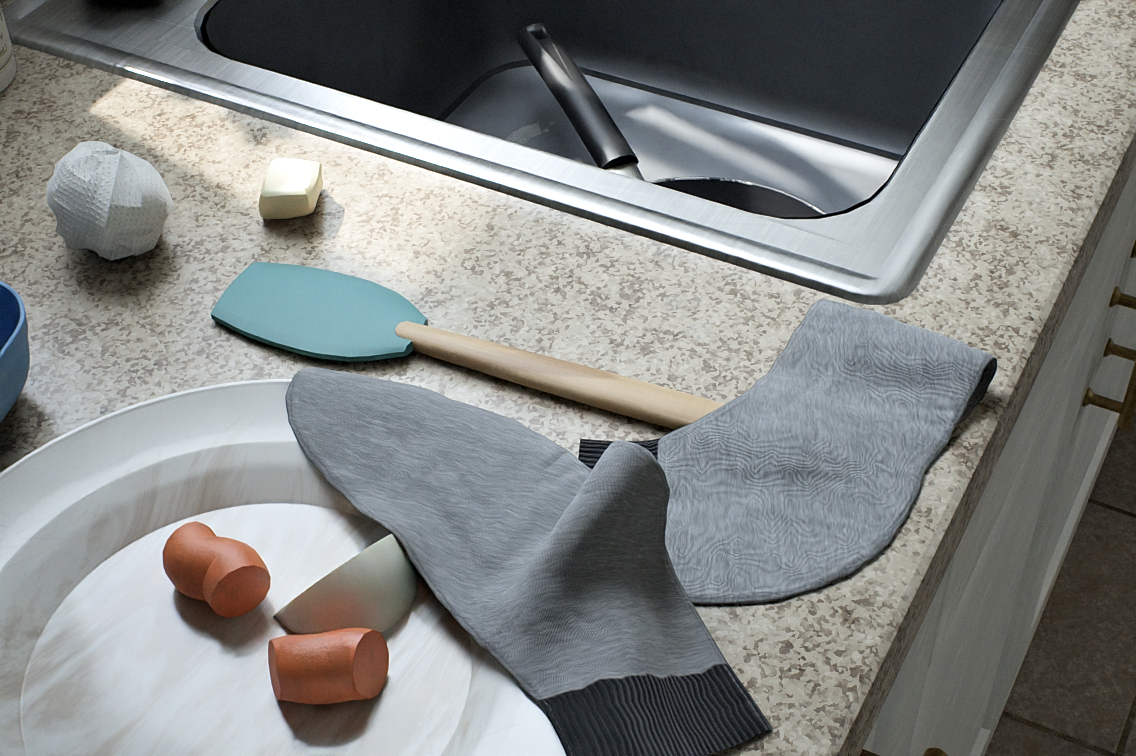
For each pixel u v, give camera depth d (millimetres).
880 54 1119
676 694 577
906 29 1099
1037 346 726
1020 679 1706
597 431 686
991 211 791
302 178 781
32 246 783
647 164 1161
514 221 791
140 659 595
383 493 635
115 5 941
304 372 678
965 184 801
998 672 1404
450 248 777
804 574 626
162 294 756
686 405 684
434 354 716
